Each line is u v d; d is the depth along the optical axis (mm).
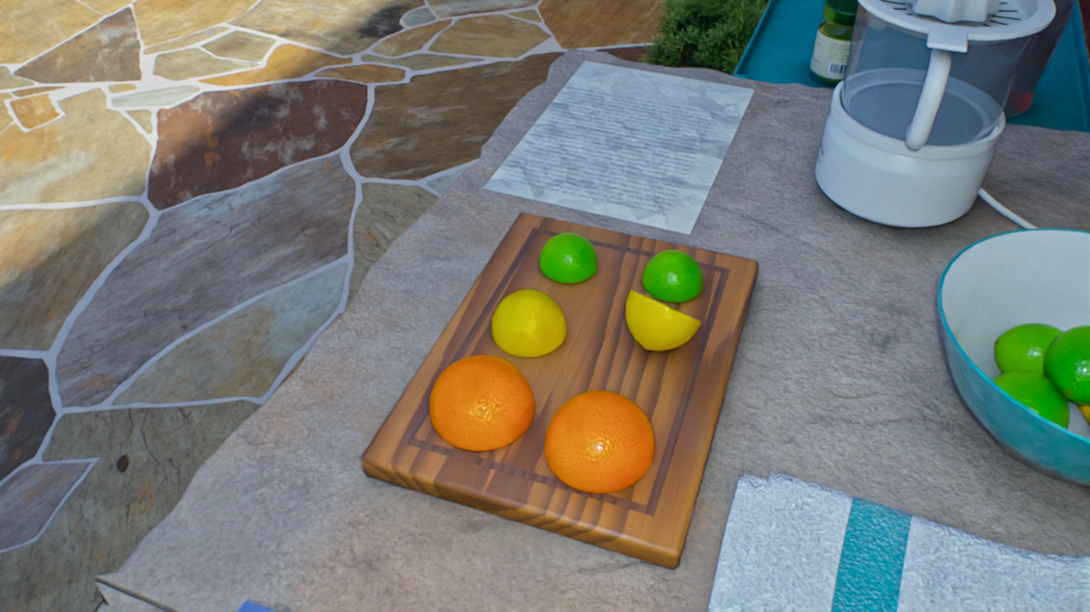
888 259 737
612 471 525
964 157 708
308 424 604
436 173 2572
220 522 543
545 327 617
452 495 544
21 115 2856
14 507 1679
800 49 1248
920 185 724
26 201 2475
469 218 788
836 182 772
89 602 1526
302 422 605
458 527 539
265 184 2531
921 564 498
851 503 531
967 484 560
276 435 596
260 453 585
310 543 531
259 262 2253
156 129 2784
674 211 793
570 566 517
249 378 1936
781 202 803
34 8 3532
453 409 553
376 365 647
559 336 628
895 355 650
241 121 2813
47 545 1614
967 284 608
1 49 3242
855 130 730
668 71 1006
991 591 485
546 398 594
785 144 881
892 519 521
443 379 570
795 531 516
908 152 707
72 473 1740
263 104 2898
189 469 1746
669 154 868
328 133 2749
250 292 2161
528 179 836
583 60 1030
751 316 684
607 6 3492
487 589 507
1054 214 785
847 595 486
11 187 2531
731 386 627
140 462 1760
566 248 680
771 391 623
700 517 543
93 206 2453
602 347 631
